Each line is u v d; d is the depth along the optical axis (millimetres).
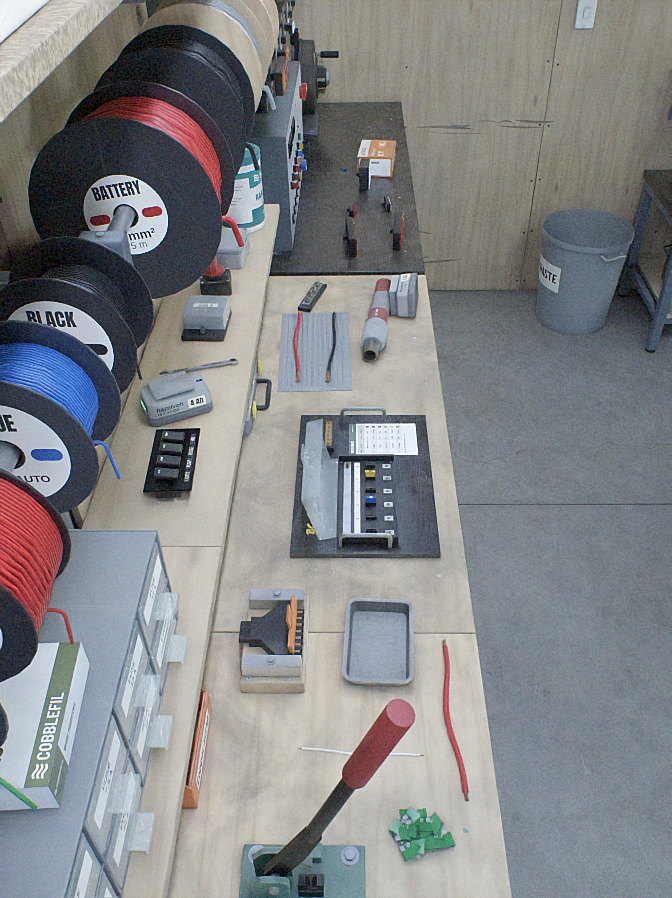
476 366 3452
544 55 3221
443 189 3602
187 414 1392
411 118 3398
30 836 681
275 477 1587
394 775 1116
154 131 876
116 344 724
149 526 1202
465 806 1081
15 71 377
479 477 2919
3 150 1083
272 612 1271
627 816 1973
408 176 2725
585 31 3159
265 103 1936
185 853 1040
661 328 3425
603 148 3465
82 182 915
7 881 653
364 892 989
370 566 1408
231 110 1131
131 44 1197
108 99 981
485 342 3592
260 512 1514
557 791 2025
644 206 3562
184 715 961
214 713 1195
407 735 1162
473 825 1061
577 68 3251
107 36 1538
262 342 1958
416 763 1129
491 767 1122
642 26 3142
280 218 2249
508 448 3039
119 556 923
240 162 1181
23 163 1149
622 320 3713
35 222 949
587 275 3397
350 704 1202
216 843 1049
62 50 438
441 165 3530
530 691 2246
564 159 3501
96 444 713
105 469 1301
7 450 604
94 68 1462
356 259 2276
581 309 3521
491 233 3739
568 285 3458
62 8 464
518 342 3588
